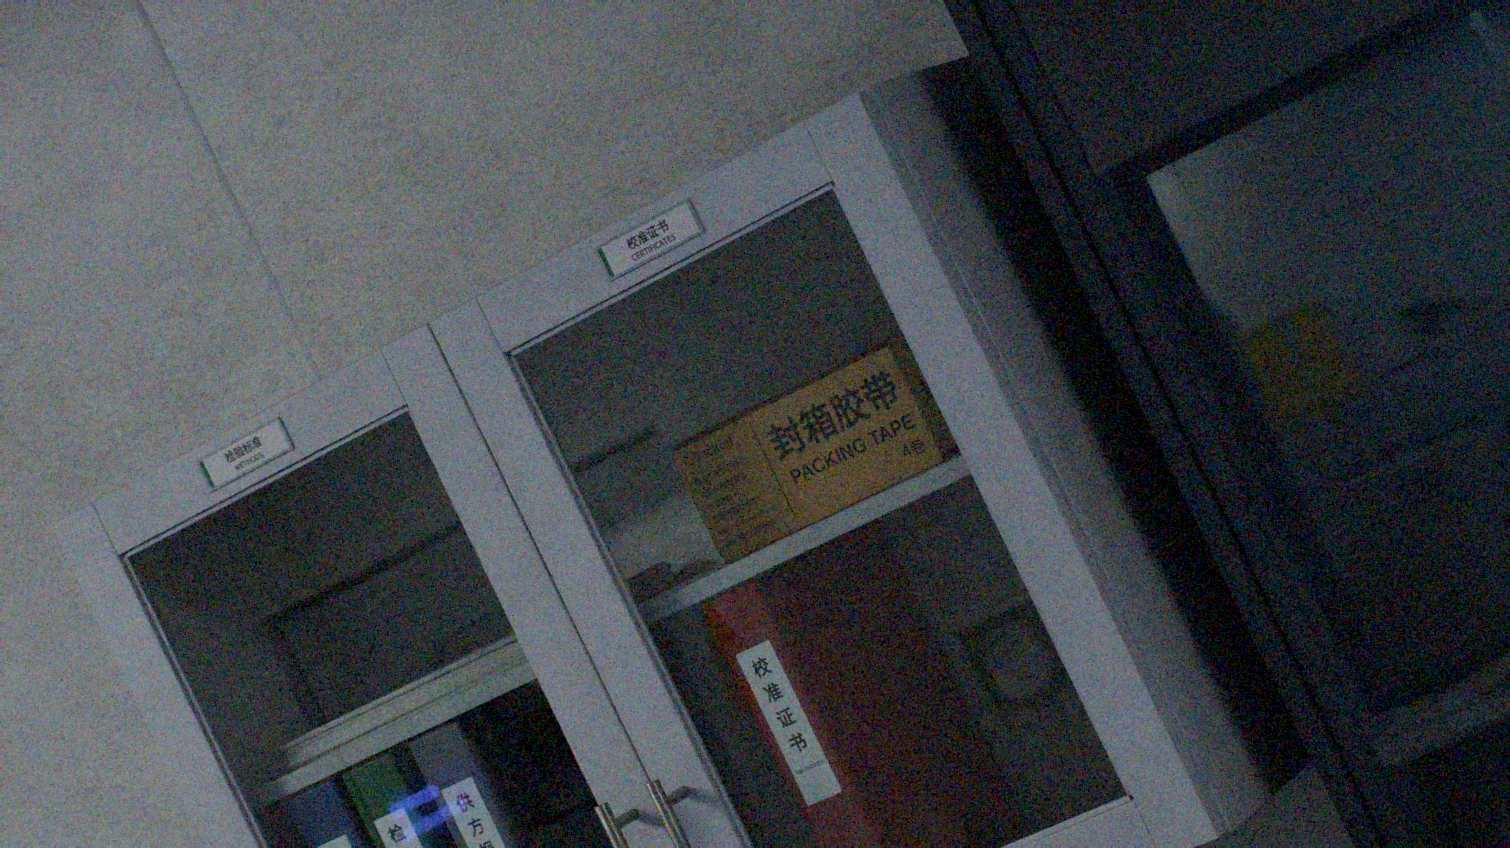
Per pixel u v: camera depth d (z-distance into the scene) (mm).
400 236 3457
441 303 3453
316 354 3520
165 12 3518
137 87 3547
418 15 3404
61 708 3726
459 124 3408
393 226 3458
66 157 3596
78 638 3701
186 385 3589
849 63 3235
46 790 3754
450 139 3415
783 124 3272
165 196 3557
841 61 3238
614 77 3333
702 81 3297
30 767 3757
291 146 3488
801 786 3079
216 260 3547
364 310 3489
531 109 3374
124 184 3574
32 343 3655
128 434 3628
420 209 3443
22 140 3614
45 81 3590
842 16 3229
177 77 3526
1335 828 3183
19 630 3730
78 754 3729
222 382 3571
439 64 3405
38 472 3682
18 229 3636
